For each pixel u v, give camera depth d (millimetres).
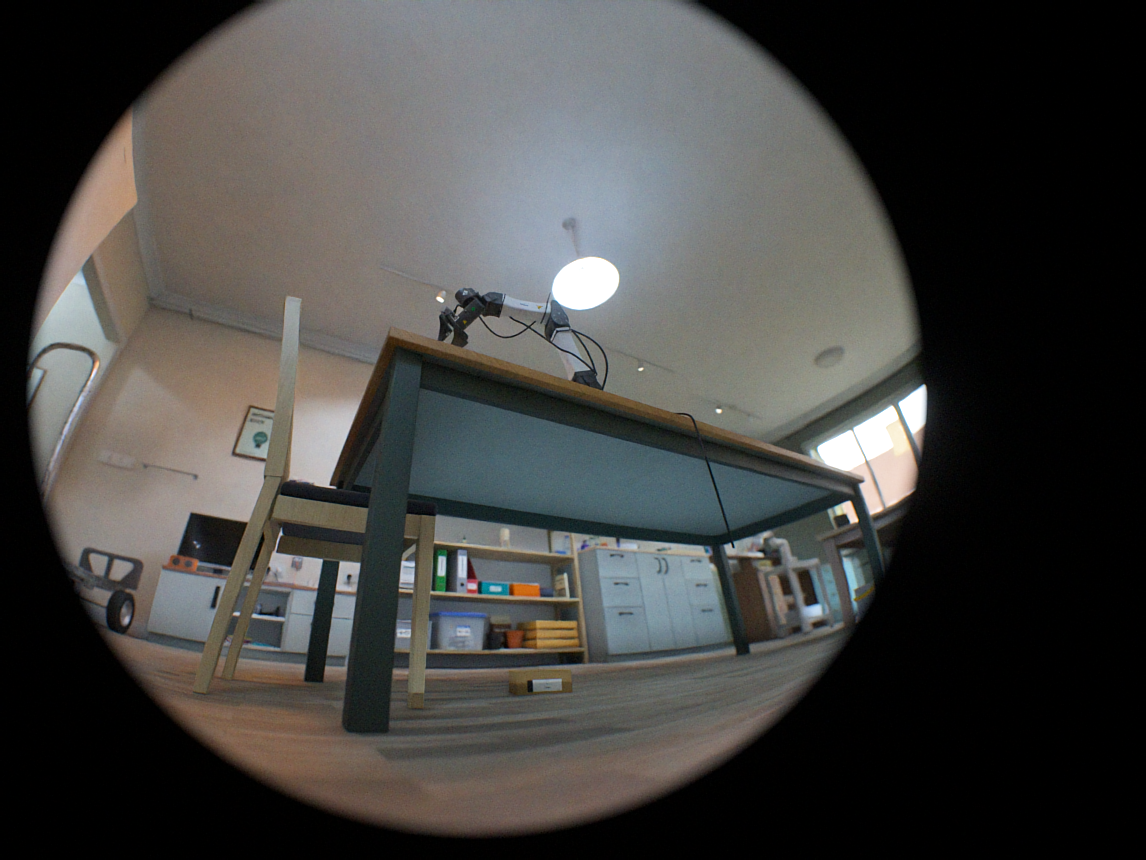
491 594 2949
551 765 345
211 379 3166
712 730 402
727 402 4780
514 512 1827
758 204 2608
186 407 2956
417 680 770
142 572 2262
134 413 2744
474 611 3093
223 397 3136
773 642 2940
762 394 4632
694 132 2237
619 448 1307
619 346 3927
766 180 2451
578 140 2325
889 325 3538
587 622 3056
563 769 328
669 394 4633
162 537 2429
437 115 2212
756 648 2438
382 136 2307
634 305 3469
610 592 3049
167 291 3278
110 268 2454
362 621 570
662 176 2493
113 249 2419
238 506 2765
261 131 2235
